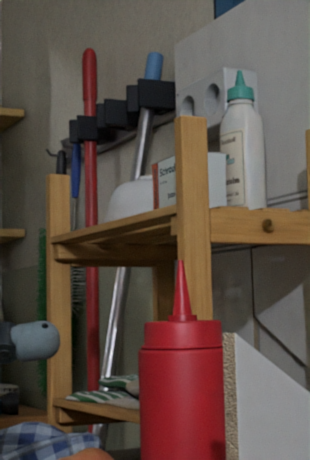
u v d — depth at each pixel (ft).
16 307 7.186
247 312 3.577
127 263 3.883
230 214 2.768
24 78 7.197
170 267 3.973
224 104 3.556
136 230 3.355
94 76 5.460
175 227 2.764
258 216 2.815
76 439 2.681
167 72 4.837
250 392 1.220
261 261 3.496
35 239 6.803
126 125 4.997
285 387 1.283
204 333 1.635
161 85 4.604
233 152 3.208
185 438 1.591
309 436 1.315
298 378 3.297
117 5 5.499
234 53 3.796
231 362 1.208
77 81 6.091
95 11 5.831
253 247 3.581
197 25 4.542
